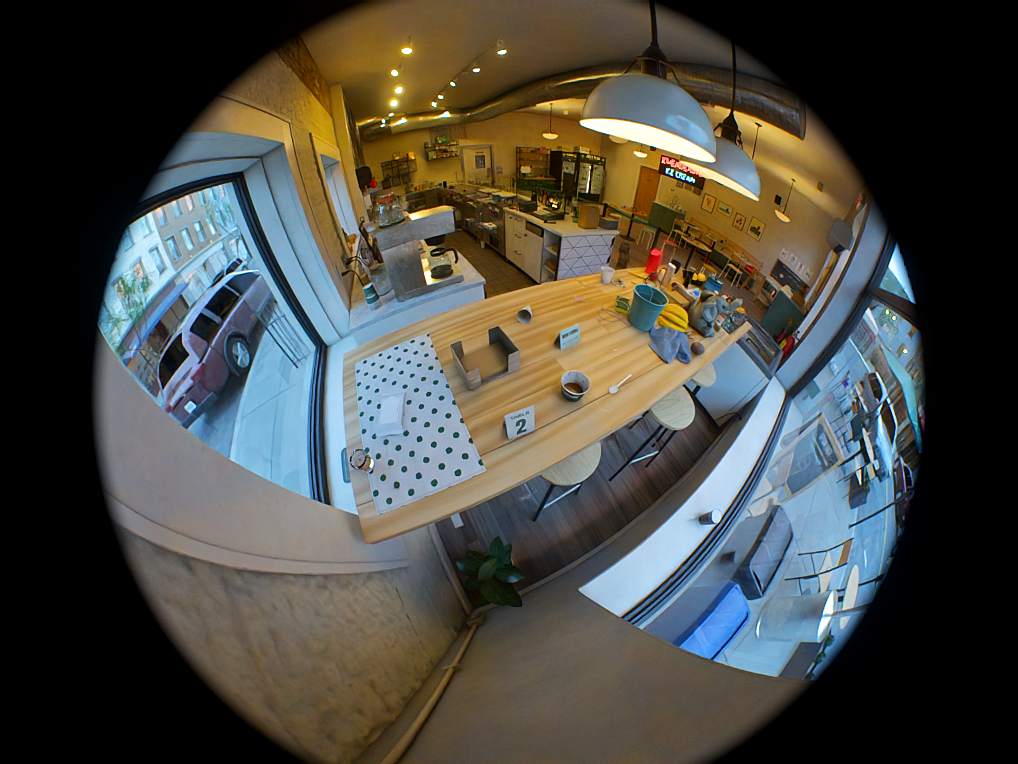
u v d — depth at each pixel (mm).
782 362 1331
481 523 1453
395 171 4302
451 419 697
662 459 1652
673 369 802
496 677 314
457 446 649
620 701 119
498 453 638
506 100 2232
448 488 583
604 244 2310
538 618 644
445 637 636
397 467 610
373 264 1464
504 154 5083
